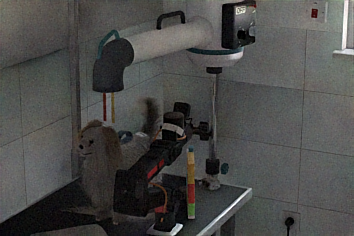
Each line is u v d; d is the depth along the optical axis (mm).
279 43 3199
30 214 2500
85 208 2551
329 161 3232
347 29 3105
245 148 3393
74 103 2779
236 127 3387
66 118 2841
